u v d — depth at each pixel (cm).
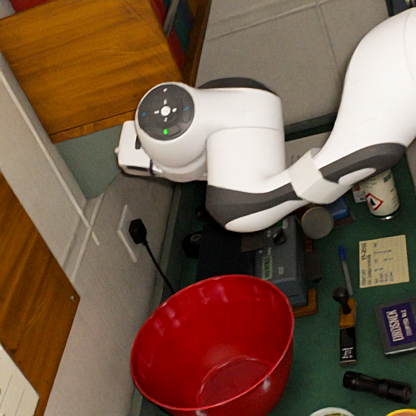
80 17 101.1
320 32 168.8
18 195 102.1
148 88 106.8
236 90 82.4
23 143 107.1
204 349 128.2
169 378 122.7
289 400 116.7
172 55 103.8
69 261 112.1
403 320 119.2
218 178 81.4
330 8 165.0
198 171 92.3
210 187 82.4
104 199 130.9
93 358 112.0
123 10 99.8
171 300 125.5
